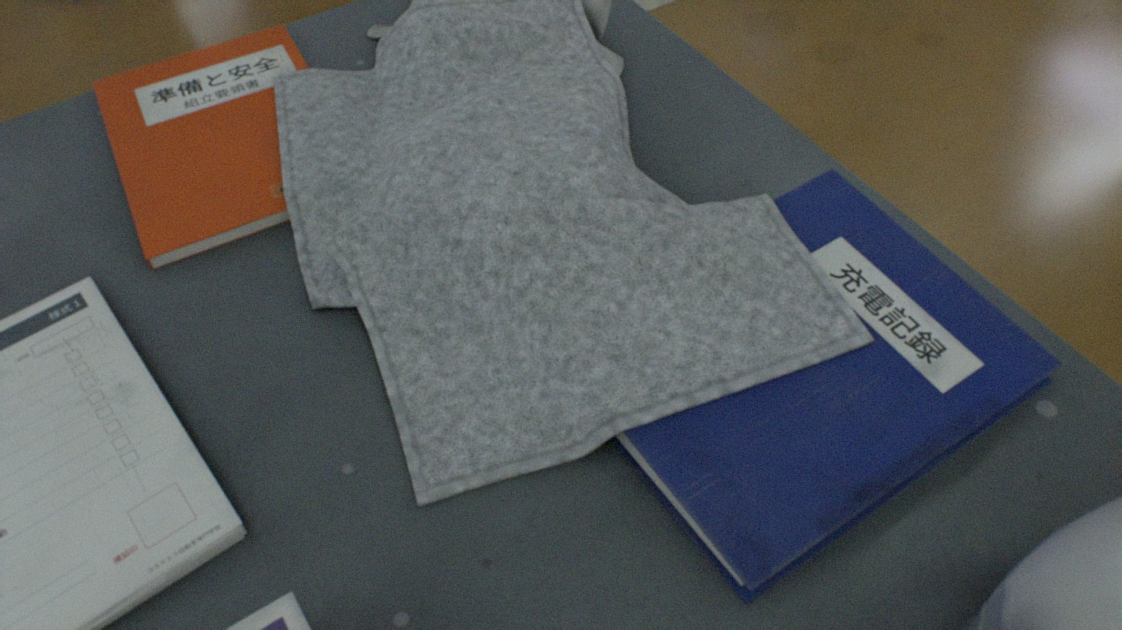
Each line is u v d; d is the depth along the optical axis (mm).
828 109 2059
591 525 616
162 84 939
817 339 669
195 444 668
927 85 2106
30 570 592
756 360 658
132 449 651
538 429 662
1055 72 2125
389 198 755
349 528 620
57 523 614
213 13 2404
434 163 762
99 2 2461
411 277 723
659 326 675
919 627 564
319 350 722
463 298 712
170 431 660
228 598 590
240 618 581
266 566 604
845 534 606
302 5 2415
